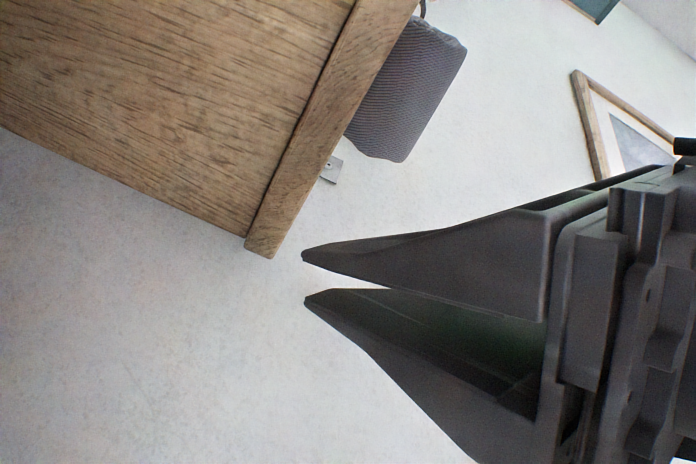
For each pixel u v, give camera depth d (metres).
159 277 0.314
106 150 0.292
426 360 0.117
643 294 0.076
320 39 0.212
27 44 0.241
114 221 0.322
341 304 0.146
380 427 0.319
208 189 0.300
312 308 0.148
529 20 0.869
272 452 0.282
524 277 0.092
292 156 0.256
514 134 0.601
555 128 0.660
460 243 0.102
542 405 0.093
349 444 0.304
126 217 0.327
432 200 0.466
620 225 0.083
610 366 0.082
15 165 0.311
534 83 0.714
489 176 0.527
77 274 0.291
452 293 0.106
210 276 0.330
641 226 0.080
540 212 0.090
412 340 0.126
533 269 0.090
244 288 0.336
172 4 0.211
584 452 0.096
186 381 0.285
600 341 0.083
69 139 0.292
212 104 0.250
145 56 0.235
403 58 0.285
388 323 0.135
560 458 0.097
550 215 0.088
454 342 0.125
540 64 0.768
